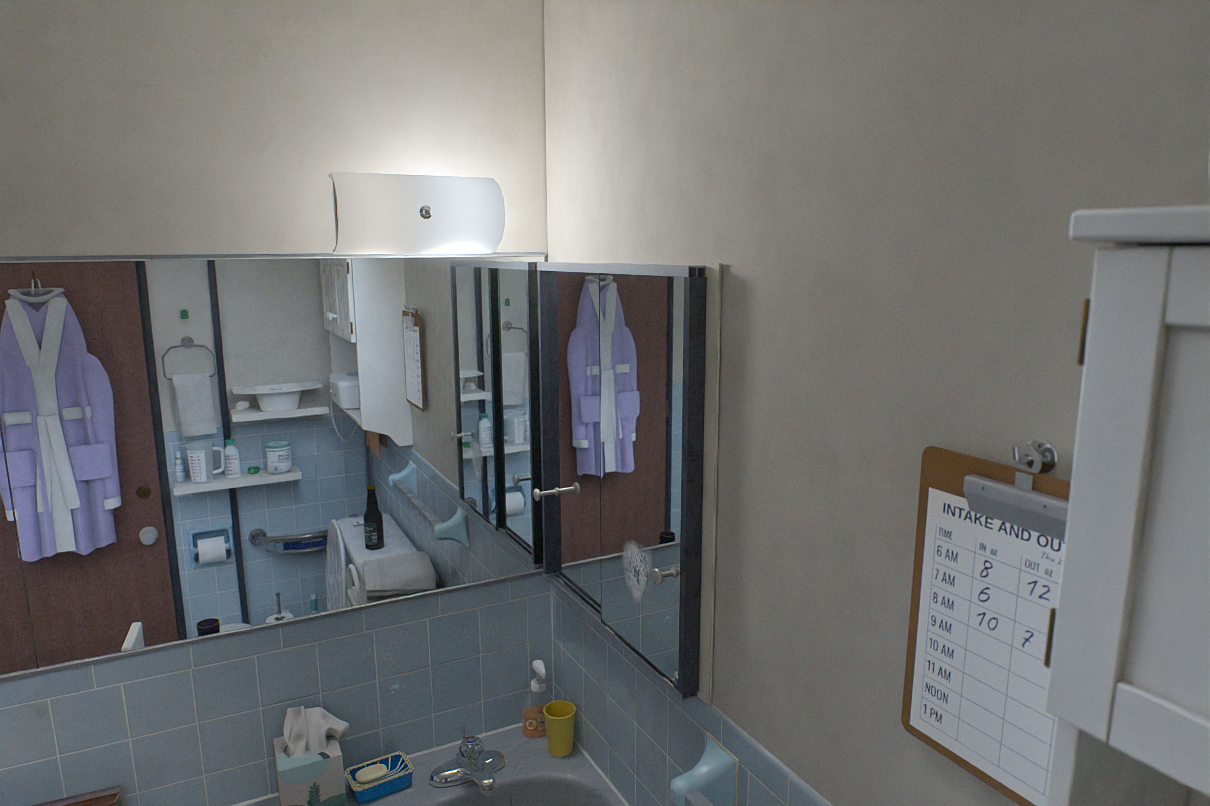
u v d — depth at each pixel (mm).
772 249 996
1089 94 631
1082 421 471
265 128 1339
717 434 1134
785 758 1065
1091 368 463
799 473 989
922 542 799
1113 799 546
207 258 1320
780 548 1036
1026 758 711
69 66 1197
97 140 1230
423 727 1654
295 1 1328
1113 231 437
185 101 1277
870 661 908
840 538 935
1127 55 603
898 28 792
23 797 1322
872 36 823
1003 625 722
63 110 1202
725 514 1140
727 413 1113
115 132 1239
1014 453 678
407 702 1628
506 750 1670
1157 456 440
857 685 930
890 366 844
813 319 942
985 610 738
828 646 970
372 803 1506
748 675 1124
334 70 1374
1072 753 513
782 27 942
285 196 1371
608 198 1364
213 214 1323
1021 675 710
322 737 1475
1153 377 433
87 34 1201
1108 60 616
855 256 874
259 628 1458
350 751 1587
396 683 1610
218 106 1300
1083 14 629
